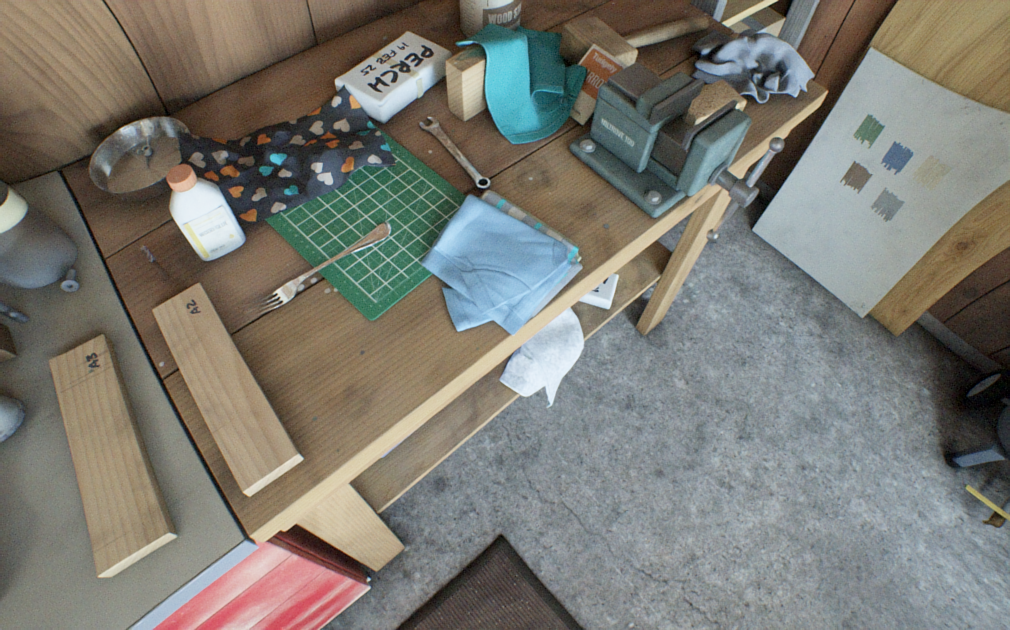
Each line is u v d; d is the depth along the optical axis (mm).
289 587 792
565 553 1370
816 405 1620
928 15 1299
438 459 1186
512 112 844
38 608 480
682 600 1319
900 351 1735
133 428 548
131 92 770
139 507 505
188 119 828
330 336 639
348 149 766
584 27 906
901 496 1473
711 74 945
